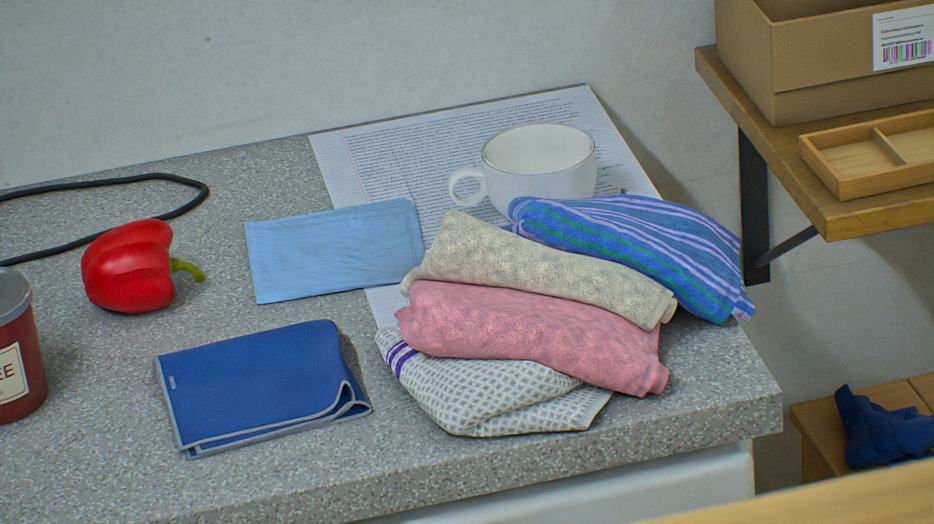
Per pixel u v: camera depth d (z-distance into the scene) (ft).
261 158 7.519
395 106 7.686
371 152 7.479
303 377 6.265
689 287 6.296
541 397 5.940
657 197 7.030
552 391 5.951
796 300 8.406
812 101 7.202
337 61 7.563
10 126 7.418
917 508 1.953
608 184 7.133
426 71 7.650
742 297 6.425
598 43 7.739
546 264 6.194
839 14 7.060
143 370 6.434
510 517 6.049
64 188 7.448
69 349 6.573
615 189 7.100
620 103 7.865
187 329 6.608
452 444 5.971
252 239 7.000
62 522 5.825
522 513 6.052
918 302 8.532
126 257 6.597
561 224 6.278
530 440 5.953
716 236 6.665
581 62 7.759
